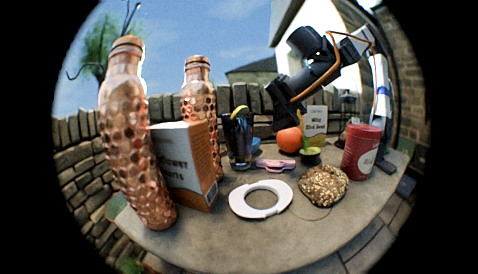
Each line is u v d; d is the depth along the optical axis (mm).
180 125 129
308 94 184
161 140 129
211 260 62
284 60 1816
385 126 114
